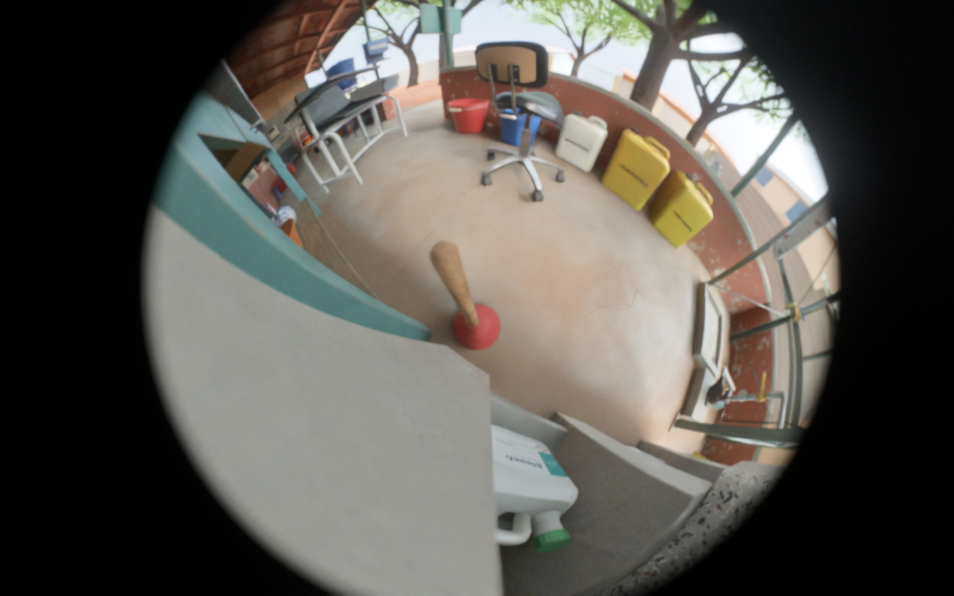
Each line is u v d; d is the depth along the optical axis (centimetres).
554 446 27.8
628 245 65.0
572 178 78.9
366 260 60.9
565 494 9.1
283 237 7.7
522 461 17.1
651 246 65.9
